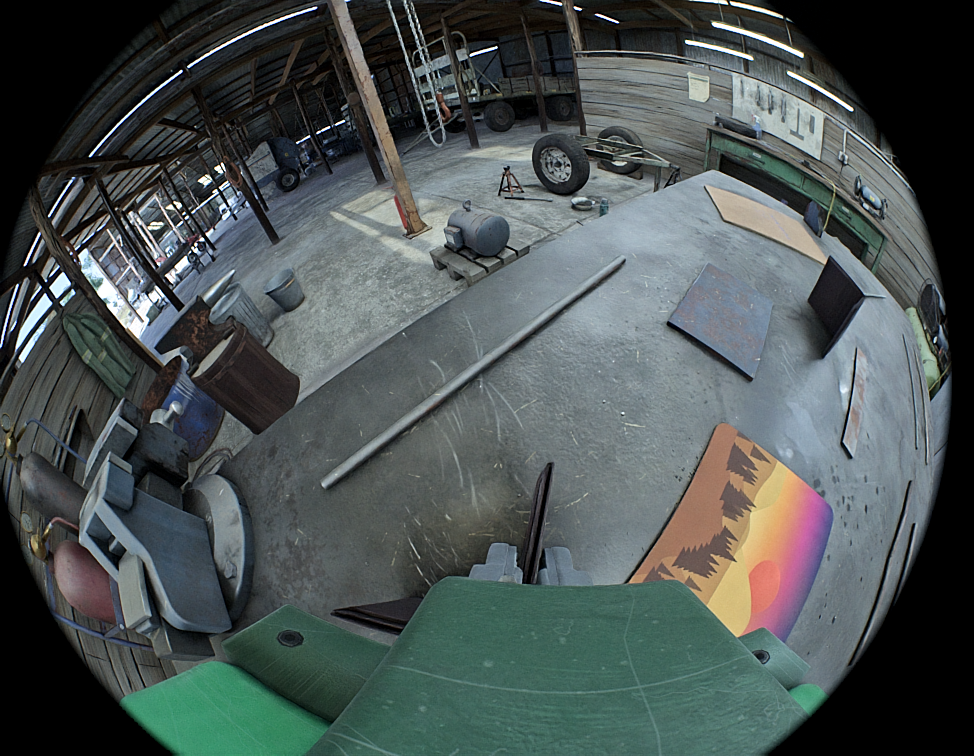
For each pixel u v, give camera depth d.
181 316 0.836
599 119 2.288
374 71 10.839
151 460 0.151
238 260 3.663
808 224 0.306
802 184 0.830
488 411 0.225
